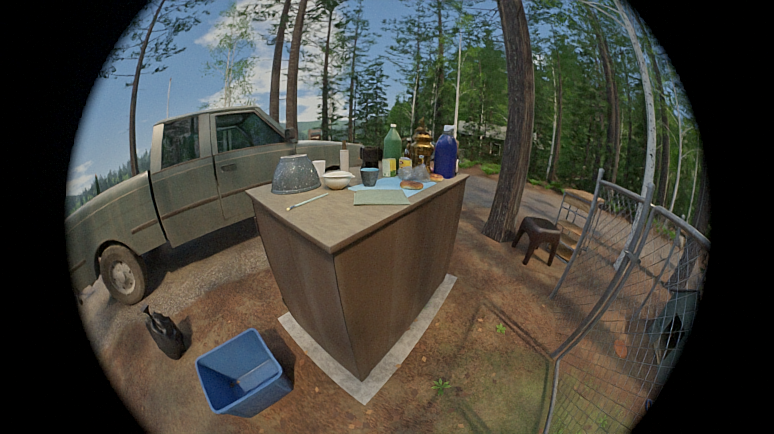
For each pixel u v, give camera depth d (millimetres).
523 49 1294
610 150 4067
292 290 782
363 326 605
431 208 830
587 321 563
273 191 702
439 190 805
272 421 445
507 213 2259
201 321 878
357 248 466
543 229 1681
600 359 480
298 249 528
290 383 671
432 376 851
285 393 626
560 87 6778
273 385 539
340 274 435
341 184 725
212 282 1326
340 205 582
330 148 2658
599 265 1583
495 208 2415
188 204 1192
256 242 2160
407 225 669
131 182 512
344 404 664
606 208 4442
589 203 1402
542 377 638
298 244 514
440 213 966
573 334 638
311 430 469
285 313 1233
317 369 856
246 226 2571
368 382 816
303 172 713
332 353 832
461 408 619
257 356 762
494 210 2435
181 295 1004
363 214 519
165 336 417
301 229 422
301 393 677
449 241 1351
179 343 524
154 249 1436
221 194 1518
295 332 1088
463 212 3456
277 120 6685
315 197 633
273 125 1902
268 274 1629
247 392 554
